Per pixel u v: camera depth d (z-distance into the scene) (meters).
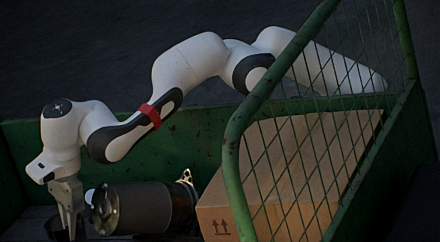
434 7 5.483
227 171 1.766
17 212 3.273
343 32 5.504
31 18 7.156
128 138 2.655
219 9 6.325
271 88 1.902
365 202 2.280
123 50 6.129
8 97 5.940
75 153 2.711
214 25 6.103
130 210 2.733
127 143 2.657
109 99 5.527
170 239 2.922
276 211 2.403
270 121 2.773
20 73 6.240
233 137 1.776
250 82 2.746
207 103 5.156
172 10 6.535
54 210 3.256
